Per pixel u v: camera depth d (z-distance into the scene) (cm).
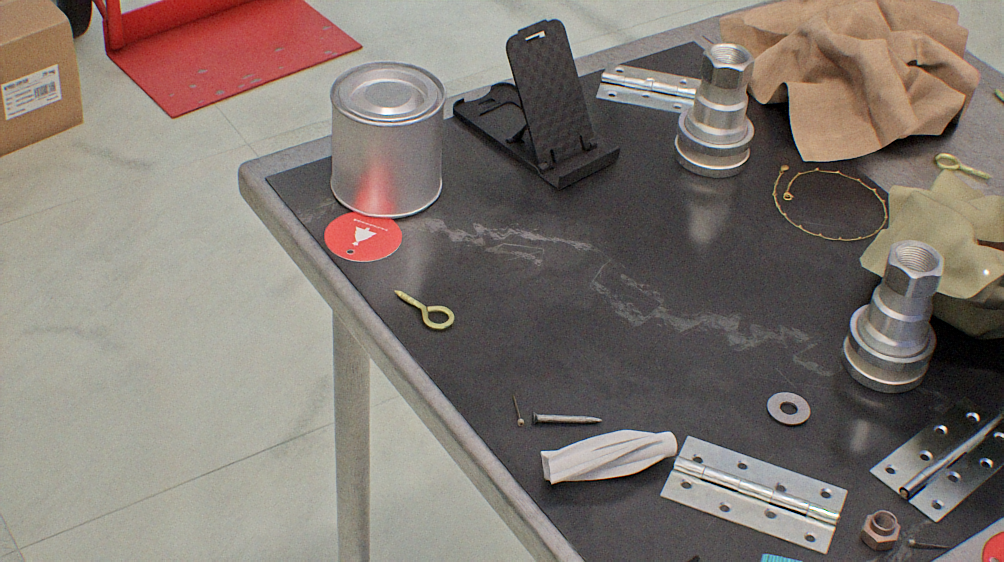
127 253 211.4
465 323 90.0
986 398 88.0
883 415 86.4
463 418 84.3
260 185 99.3
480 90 109.3
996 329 91.6
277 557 172.6
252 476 181.7
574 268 94.5
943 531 79.9
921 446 84.4
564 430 83.9
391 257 94.2
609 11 270.6
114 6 242.6
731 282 94.5
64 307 202.1
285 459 184.2
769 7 111.2
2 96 220.1
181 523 175.3
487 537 177.1
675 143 104.0
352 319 91.4
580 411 85.1
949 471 83.0
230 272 209.8
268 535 175.0
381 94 94.8
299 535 175.3
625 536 78.4
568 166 102.3
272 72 247.4
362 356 109.7
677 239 97.4
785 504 80.1
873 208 101.5
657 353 89.1
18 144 227.4
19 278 205.9
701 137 101.5
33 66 221.2
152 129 234.3
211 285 207.5
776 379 88.1
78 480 179.1
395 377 88.5
